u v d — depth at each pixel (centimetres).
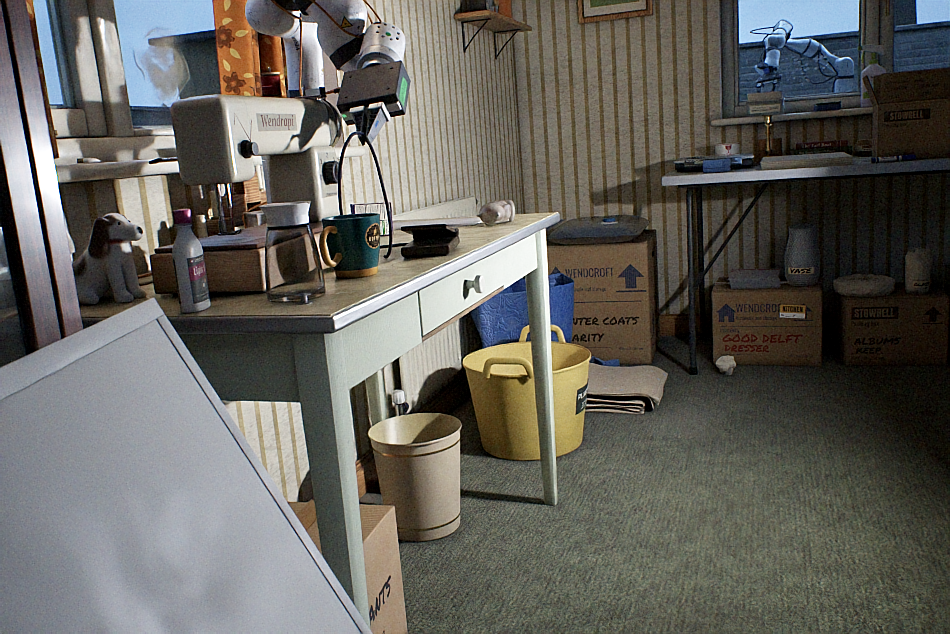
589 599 173.4
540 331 208.8
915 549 182.8
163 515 50.7
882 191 347.8
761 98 354.3
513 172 382.8
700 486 223.3
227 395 111.8
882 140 290.8
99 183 144.8
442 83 299.4
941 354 309.7
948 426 251.2
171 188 162.4
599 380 301.0
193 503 54.4
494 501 224.1
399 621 160.0
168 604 46.9
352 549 110.2
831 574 175.5
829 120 348.4
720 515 205.9
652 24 362.3
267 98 128.9
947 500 204.2
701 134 365.5
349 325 103.6
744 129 359.5
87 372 51.0
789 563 181.2
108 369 53.2
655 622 163.4
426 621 170.1
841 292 320.3
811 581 173.5
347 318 102.5
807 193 357.0
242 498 60.6
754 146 359.7
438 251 142.8
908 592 166.8
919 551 181.8
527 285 207.3
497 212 184.6
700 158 329.7
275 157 141.8
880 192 348.1
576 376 247.4
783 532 194.9
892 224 349.2
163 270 120.3
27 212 88.6
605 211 385.8
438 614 172.3
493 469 246.0
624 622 164.3
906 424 255.4
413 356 263.4
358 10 150.9
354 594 111.2
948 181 339.4
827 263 360.4
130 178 151.9
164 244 160.4
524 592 178.0
